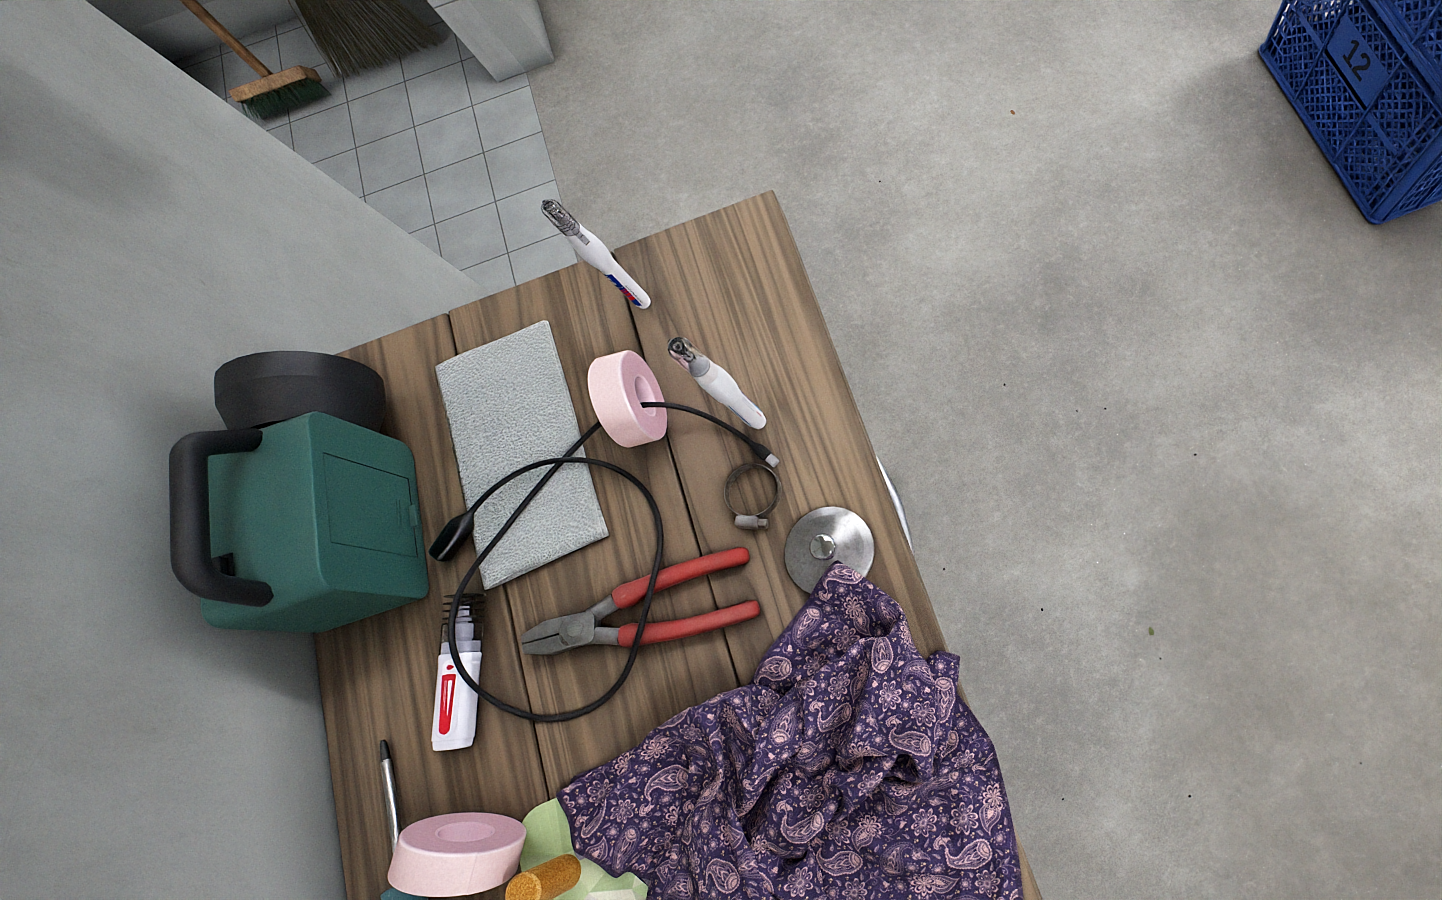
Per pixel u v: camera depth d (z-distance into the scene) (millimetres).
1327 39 1378
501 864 430
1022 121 1579
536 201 1599
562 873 444
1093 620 1285
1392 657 1239
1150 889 1167
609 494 534
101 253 481
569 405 550
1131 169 1530
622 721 489
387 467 520
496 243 1576
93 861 360
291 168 690
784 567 511
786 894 435
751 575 511
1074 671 1264
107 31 551
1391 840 1165
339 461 480
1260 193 1496
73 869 352
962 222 1520
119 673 401
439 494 542
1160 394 1391
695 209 1569
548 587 517
